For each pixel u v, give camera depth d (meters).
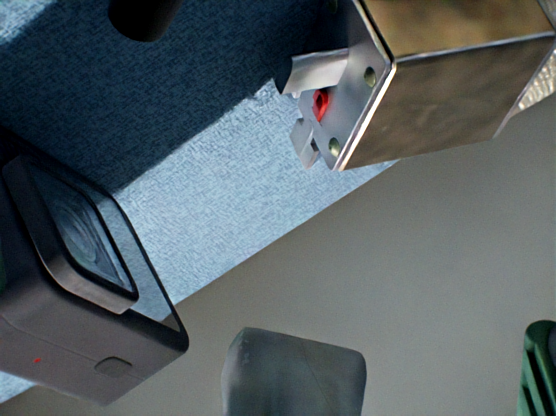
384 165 0.447
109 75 0.343
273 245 0.518
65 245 0.305
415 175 0.509
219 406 0.505
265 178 0.419
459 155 0.506
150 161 0.382
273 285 0.513
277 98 0.386
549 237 0.486
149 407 0.513
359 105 0.352
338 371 0.234
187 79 0.360
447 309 0.490
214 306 0.518
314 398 0.226
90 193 0.365
